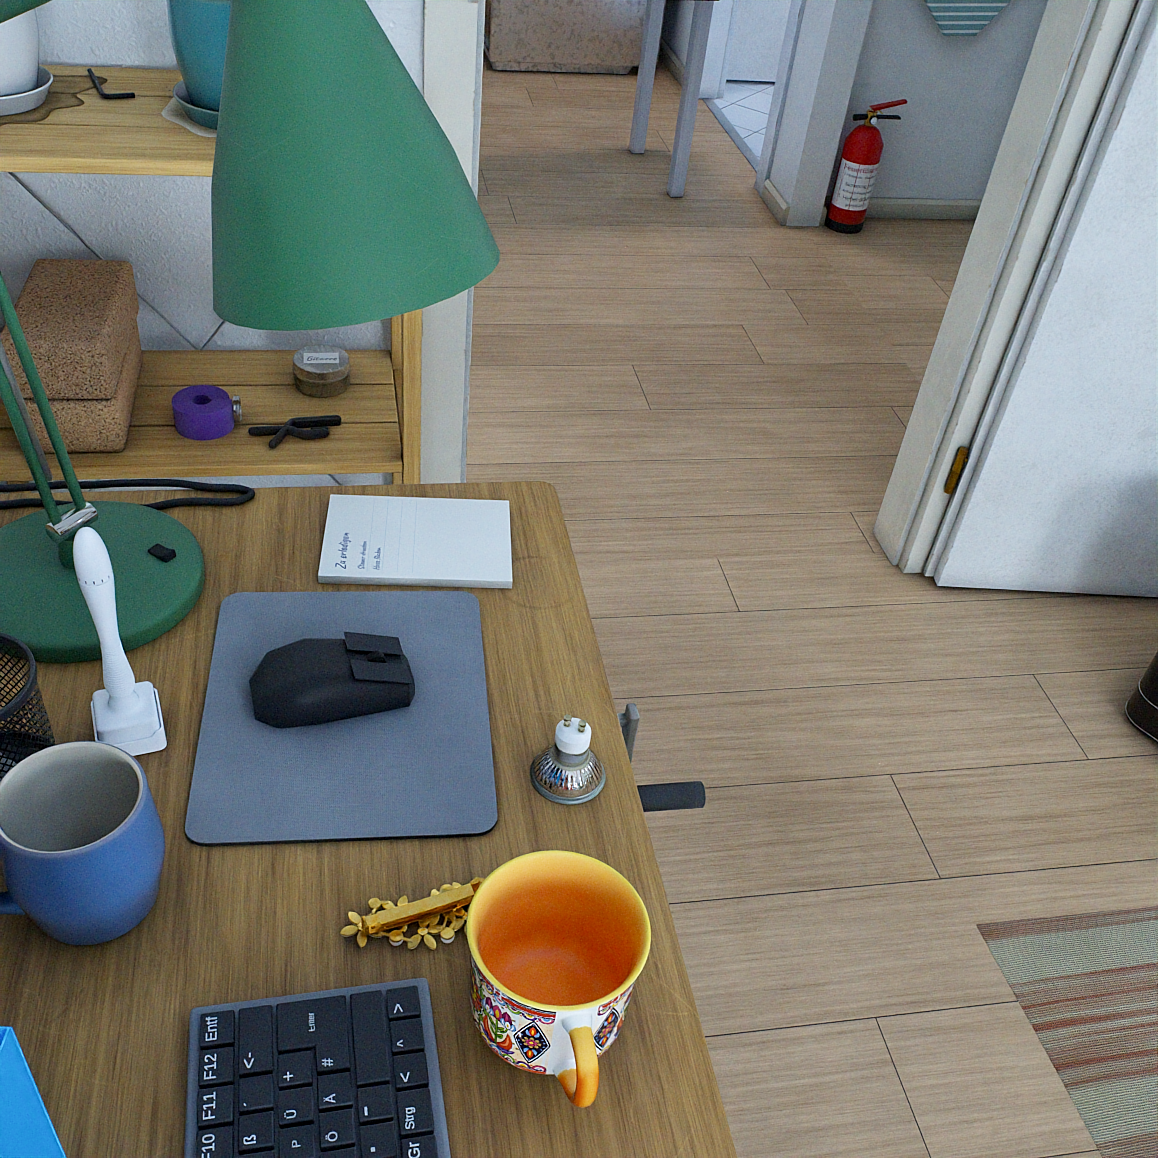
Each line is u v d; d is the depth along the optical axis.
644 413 2.526
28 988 0.622
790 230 3.356
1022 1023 1.487
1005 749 1.853
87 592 0.669
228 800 0.722
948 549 2.101
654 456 2.402
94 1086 0.586
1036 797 1.781
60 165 1.173
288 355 1.651
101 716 0.733
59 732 0.757
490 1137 0.584
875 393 2.682
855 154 3.233
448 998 0.639
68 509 0.900
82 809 0.671
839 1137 1.353
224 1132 0.556
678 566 2.133
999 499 2.018
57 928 0.619
